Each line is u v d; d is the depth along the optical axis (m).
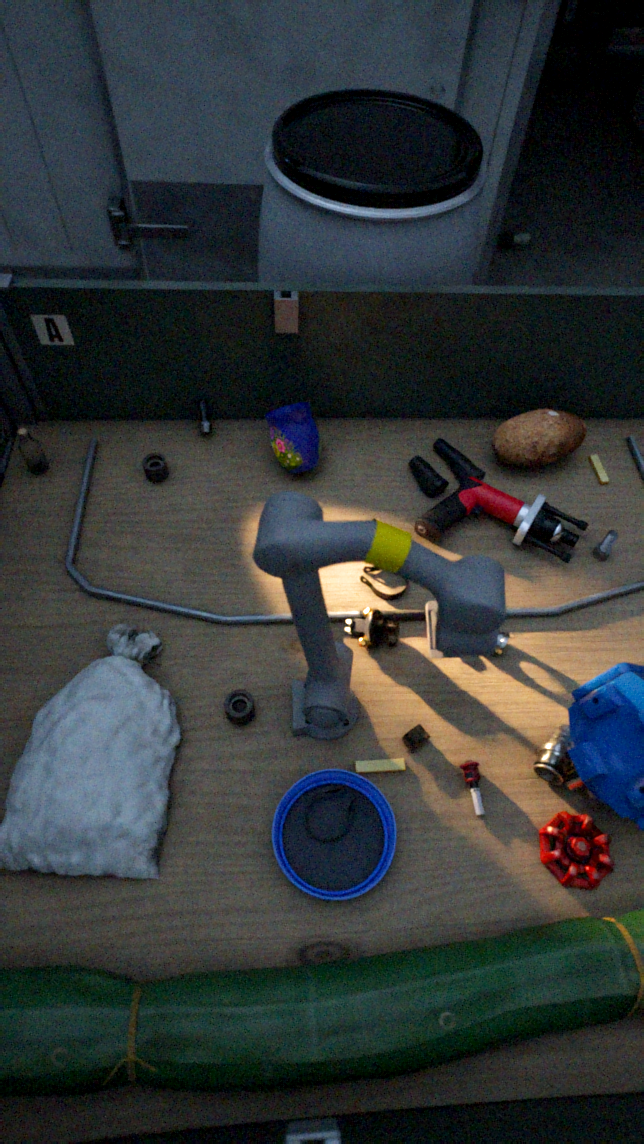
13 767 0.977
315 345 1.268
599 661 1.134
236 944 0.866
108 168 2.157
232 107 1.959
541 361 1.335
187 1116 0.768
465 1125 0.674
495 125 2.125
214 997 0.747
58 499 1.265
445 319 1.238
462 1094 0.793
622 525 1.308
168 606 1.129
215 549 1.220
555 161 3.328
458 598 0.691
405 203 1.180
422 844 0.950
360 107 1.355
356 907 0.899
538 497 1.256
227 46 1.840
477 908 0.906
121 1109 0.768
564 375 1.369
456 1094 0.793
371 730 1.042
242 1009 0.738
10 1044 0.706
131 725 0.933
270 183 1.293
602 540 1.284
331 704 0.918
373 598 1.180
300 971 0.780
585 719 0.932
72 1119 0.762
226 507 1.277
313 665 0.882
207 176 2.112
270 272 1.377
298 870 0.918
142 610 1.139
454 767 1.016
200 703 1.051
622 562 1.257
